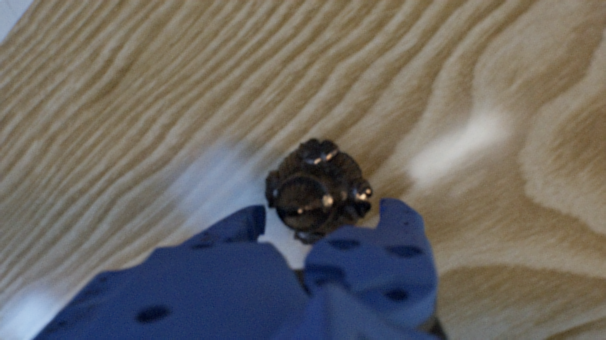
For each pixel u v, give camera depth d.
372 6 0.140
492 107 0.132
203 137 0.165
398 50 0.139
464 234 0.139
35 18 0.185
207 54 0.160
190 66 0.163
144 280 0.054
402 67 0.139
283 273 0.053
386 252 0.056
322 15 0.146
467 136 0.135
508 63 0.129
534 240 0.132
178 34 0.163
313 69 0.149
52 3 0.181
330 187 0.118
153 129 0.171
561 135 0.127
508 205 0.134
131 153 0.176
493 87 0.131
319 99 0.149
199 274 0.054
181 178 0.170
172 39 0.164
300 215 0.103
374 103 0.143
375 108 0.143
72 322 0.058
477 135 0.134
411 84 0.139
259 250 0.060
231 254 0.059
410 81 0.139
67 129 0.185
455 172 0.138
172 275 0.055
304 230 0.113
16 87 0.192
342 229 0.071
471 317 0.141
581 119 0.125
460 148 0.136
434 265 0.052
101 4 0.173
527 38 0.127
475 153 0.135
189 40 0.162
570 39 0.123
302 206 0.104
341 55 0.145
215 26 0.158
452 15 0.133
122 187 0.179
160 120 0.170
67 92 0.183
